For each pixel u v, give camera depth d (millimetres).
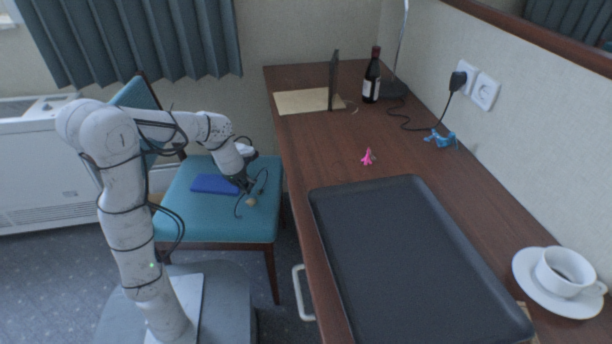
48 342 1241
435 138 955
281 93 1215
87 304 1359
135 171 600
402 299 586
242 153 985
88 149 519
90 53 1172
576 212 651
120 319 1014
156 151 603
